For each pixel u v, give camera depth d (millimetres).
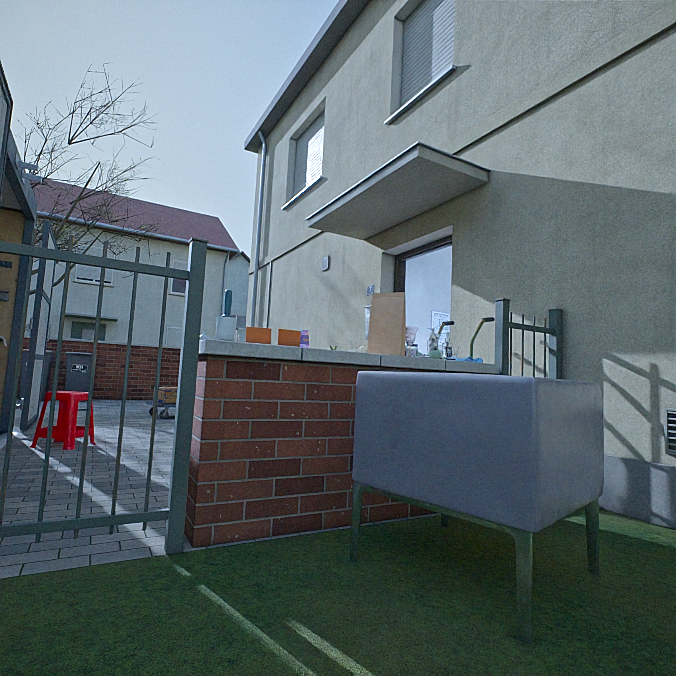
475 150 3710
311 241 6516
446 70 4063
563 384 1378
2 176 2367
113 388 8905
